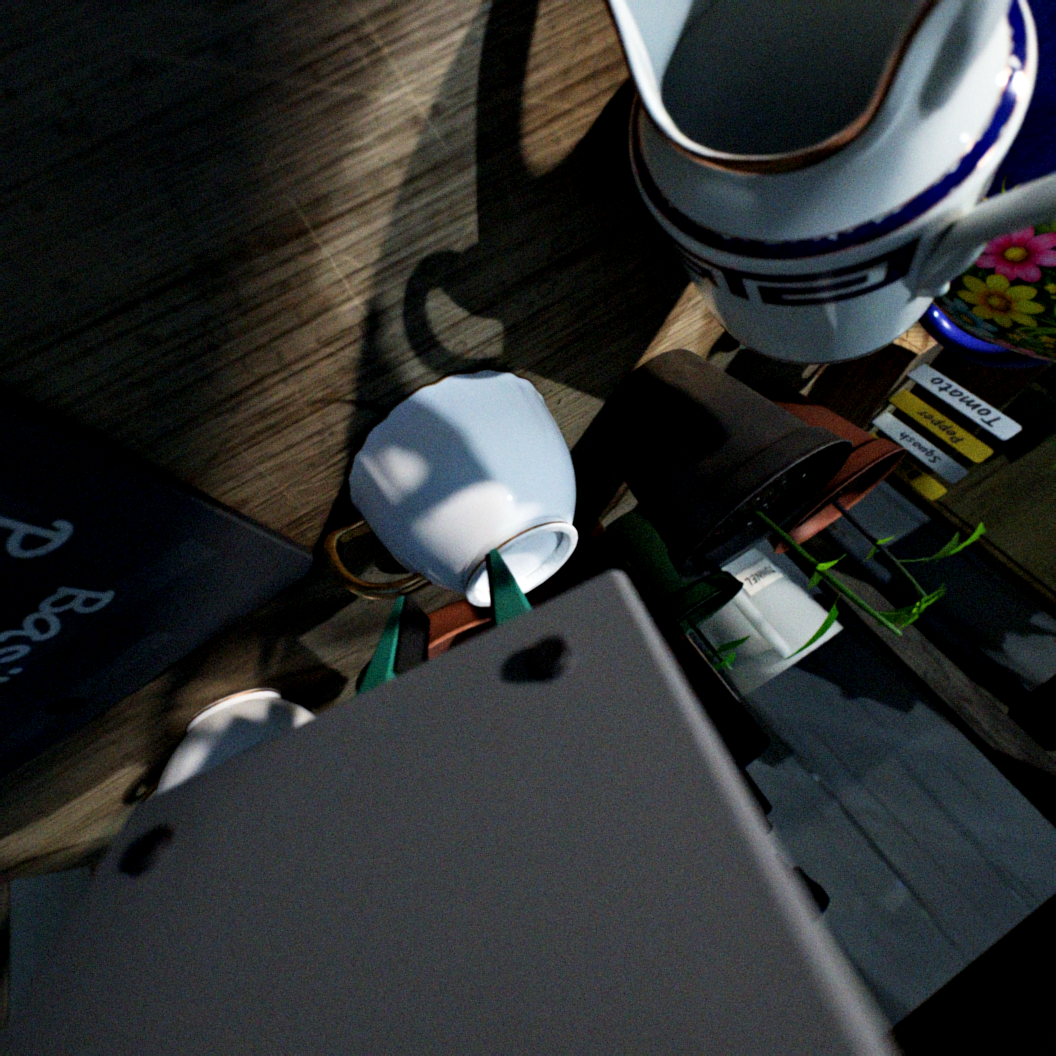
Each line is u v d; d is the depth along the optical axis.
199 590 0.183
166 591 0.175
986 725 0.495
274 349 0.137
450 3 0.102
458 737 0.061
